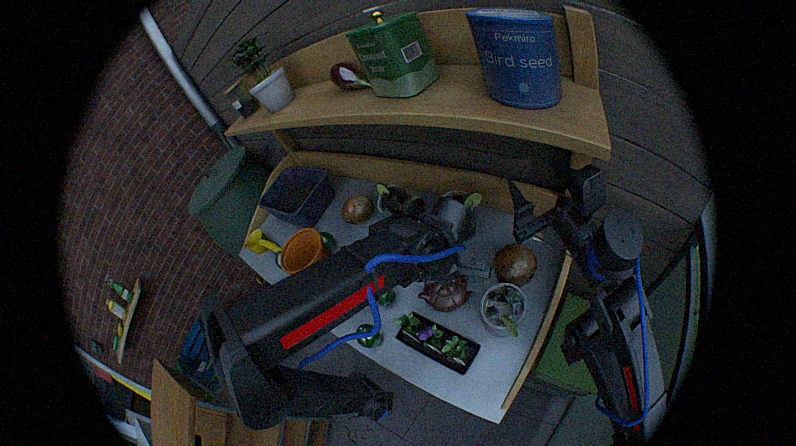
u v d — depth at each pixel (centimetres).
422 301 58.9
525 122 23.8
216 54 66.6
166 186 107.9
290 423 109.6
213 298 19.3
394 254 24.7
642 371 13.4
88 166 50.5
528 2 20.4
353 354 150.0
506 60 20.8
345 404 31.3
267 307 19.8
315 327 21.8
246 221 108.1
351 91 45.0
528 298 49.5
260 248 87.6
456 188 66.8
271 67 60.7
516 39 17.8
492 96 27.4
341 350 154.2
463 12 27.3
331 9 38.4
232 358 14.4
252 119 66.3
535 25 15.6
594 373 25.9
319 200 84.5
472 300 54.5
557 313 99.5
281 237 90.8
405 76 31.8
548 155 44.8
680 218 24.4
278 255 76.7
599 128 19.4
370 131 72.0
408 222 31.6
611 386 20.7
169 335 121.8
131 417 92.8
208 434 54.0
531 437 84.3
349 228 80.1
